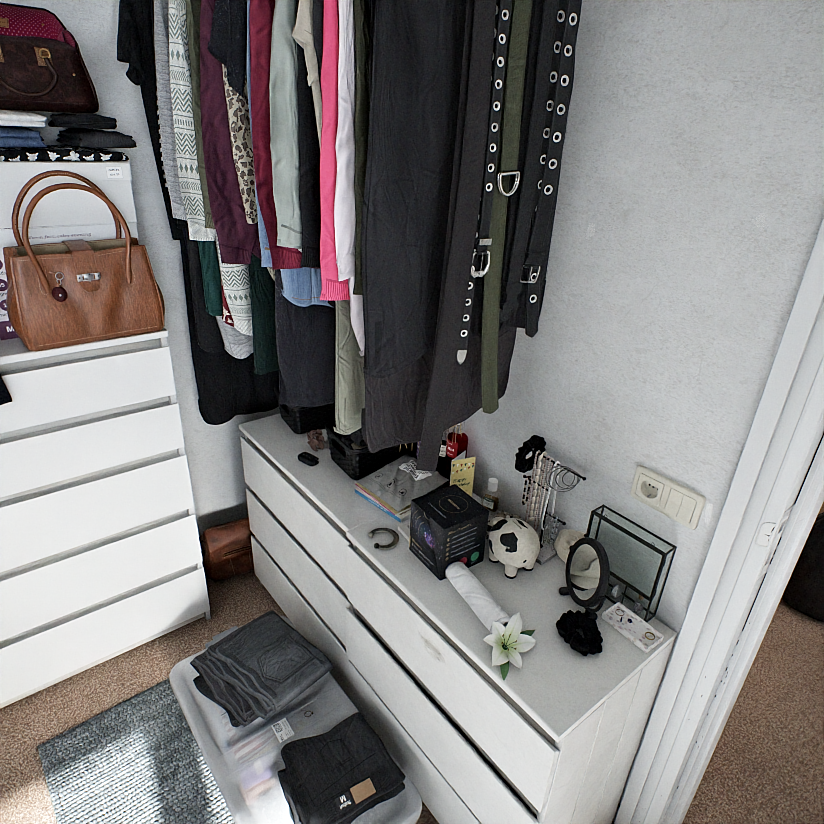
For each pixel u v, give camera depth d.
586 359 1.281
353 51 0.904
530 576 1.380
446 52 0.875
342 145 0.951
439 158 0.946
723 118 0.948
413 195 0.950
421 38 0.852
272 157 1.067
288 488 1.765
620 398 1.237
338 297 1.087
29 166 1.388
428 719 1.382
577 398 1.328
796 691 1.978
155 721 1.764
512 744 1.141
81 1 1.558
